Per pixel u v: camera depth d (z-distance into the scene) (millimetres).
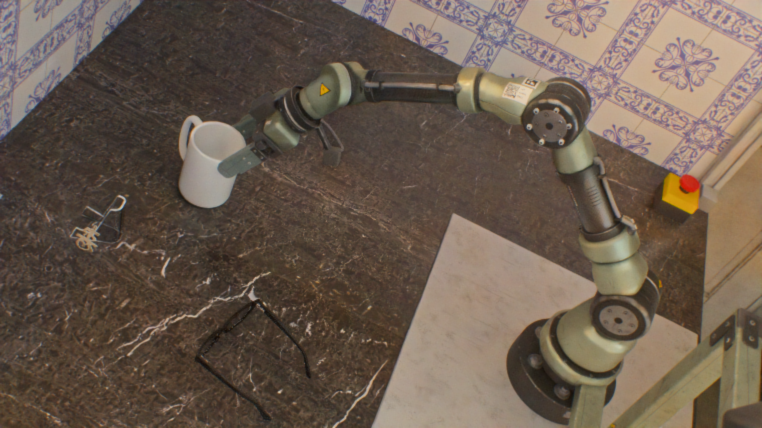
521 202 1728
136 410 1197
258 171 1547
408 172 1674
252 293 1381
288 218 1502
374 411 1320
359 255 1503
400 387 1350
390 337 1416
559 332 1367
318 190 1566
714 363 1018
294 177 1567
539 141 1172
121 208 1306
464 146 1777
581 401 1333
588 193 1204
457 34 1900
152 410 1205
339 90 1273
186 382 1248
